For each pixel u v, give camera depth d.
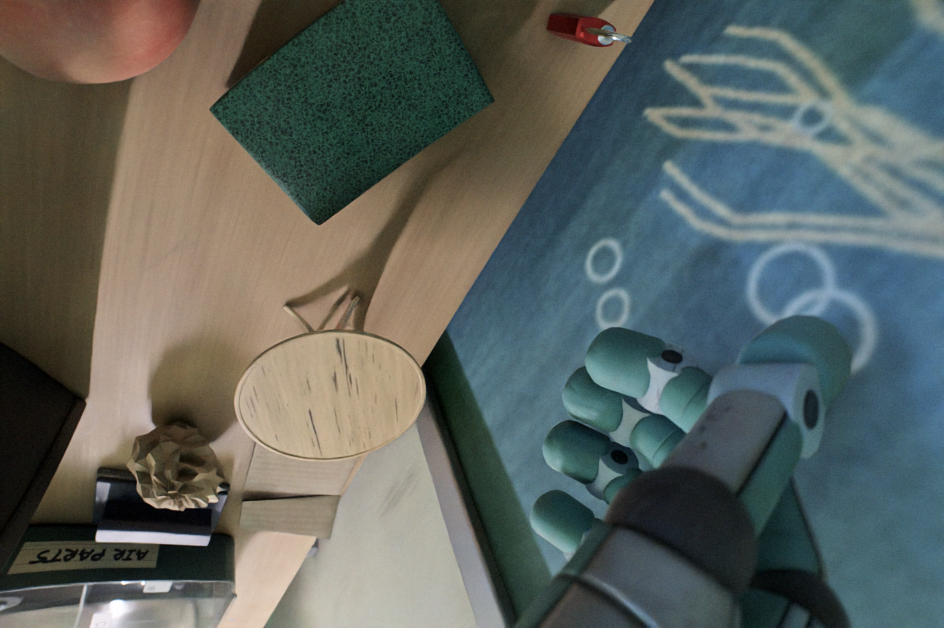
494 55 0.206
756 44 0.194
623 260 0.240
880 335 0.132
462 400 0.336
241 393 0.204
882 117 0.143
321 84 0.163
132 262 0.206
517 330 0.302
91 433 0.261
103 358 0.232
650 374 0.135
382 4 0.152
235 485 0.340
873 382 0.131
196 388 0.269
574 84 0.228
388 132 0.183
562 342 0.264
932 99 0.132
